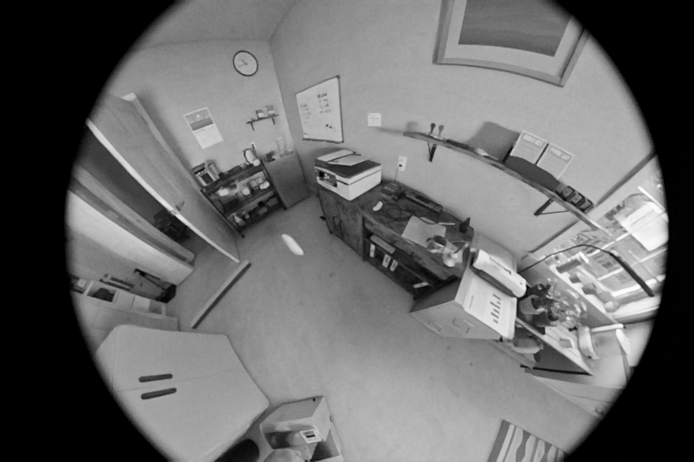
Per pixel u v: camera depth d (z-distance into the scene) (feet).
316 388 2.006
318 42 1.577
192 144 2.387
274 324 2.963
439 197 2.721
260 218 5.465
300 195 6.514
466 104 1.272
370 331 3.065
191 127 2.072
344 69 1.910
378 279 4.107
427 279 2.650
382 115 2.316
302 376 2.162
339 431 1.347
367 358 2.589
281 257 4.518
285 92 3.514
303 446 0.836
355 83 2.064
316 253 4.707
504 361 2.014
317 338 2.868
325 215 4.412
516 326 2.248
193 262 3.890
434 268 2.153
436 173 2.430
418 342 2.813
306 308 3.399
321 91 2.648
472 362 2.231
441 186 2.528
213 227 3.552
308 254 4.664
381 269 3.949
